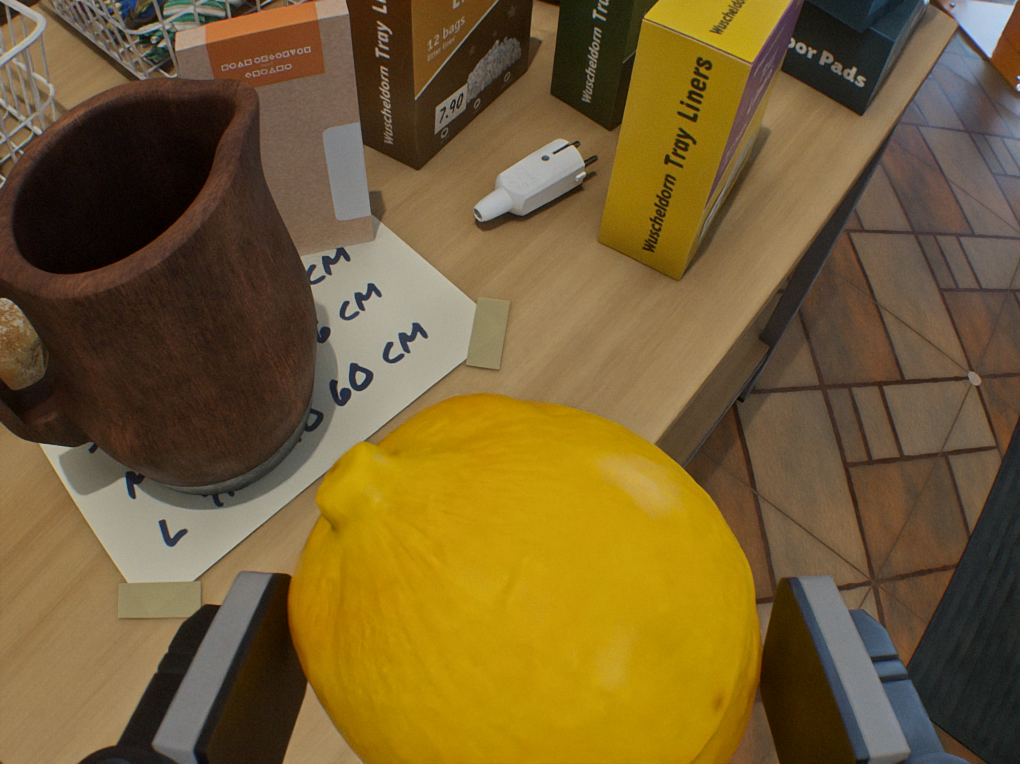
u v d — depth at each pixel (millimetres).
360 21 420
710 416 1122
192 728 79
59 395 319
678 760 86
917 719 81
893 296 1461
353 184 427
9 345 383
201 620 103
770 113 550
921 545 1213
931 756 70
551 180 470
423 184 498
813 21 523
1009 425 1331
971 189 1637
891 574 1188
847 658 87
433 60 441
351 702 91
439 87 465
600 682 81
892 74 593
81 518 384
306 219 440
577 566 84
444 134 505
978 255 1535
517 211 475
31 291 244
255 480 394
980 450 1303
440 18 420
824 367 1372
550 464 92
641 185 423
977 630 1134
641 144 400
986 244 1554
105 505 386
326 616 93
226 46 324
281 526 388
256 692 94
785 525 1227
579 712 80
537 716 80
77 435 339
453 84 477
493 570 84
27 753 322
